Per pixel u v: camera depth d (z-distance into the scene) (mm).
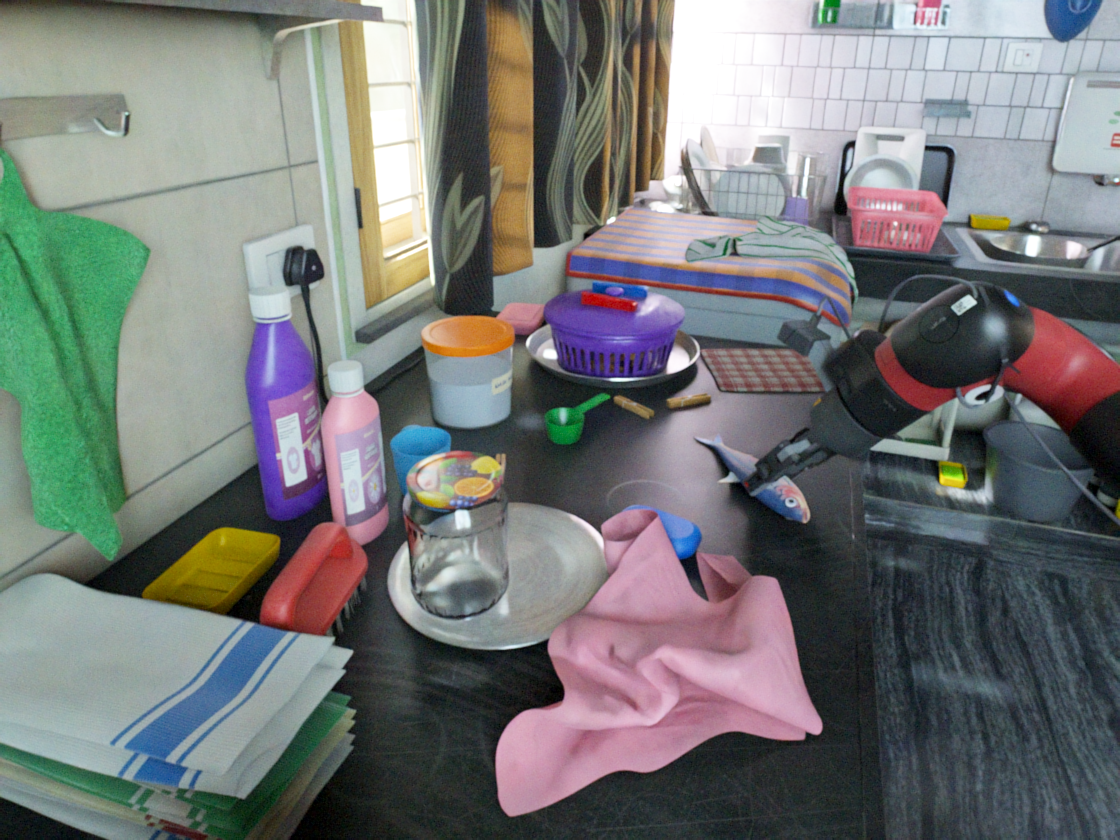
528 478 926
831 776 552
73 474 614
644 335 1148
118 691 501
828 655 663
